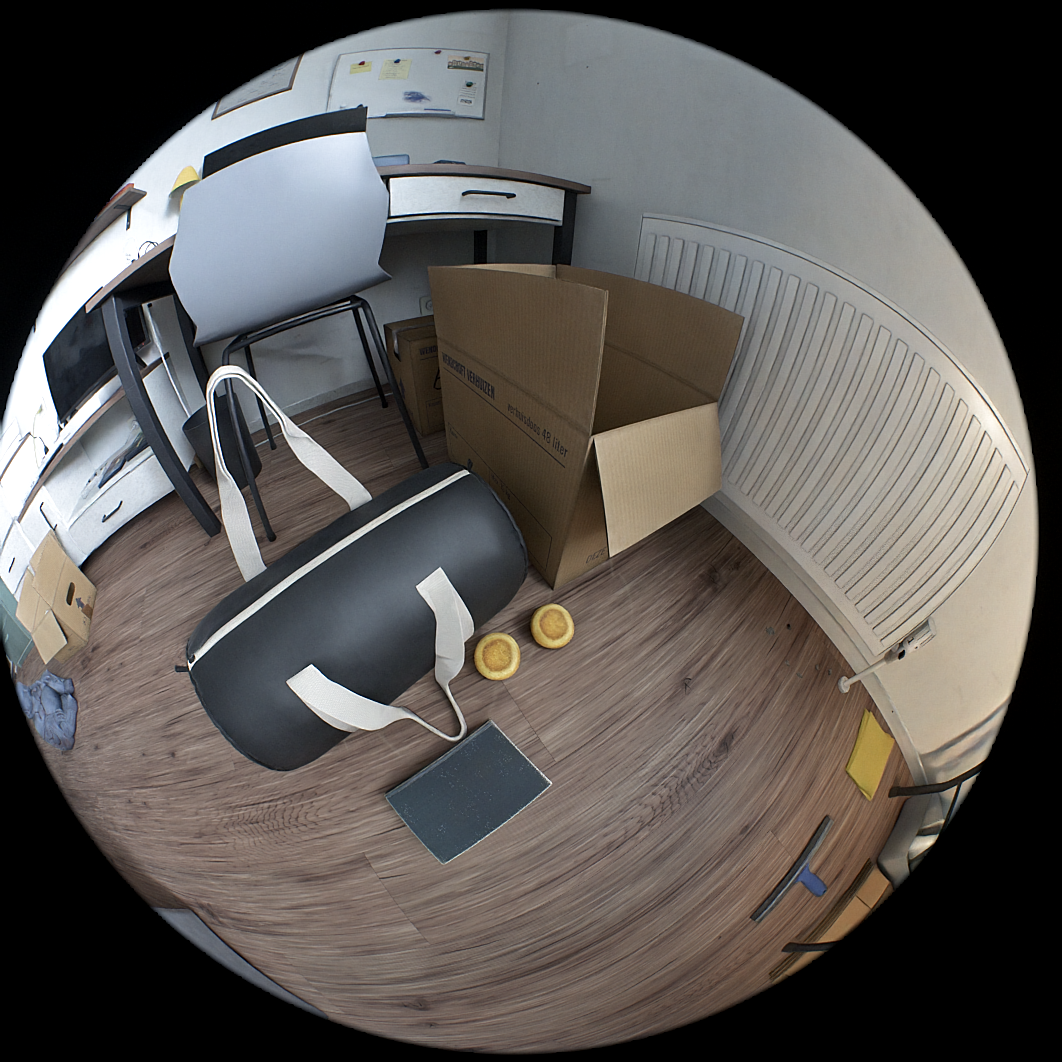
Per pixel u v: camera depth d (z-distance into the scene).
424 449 0.879
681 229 0.365
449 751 0.379
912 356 0.143
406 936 0.176
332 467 0.347
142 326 0.354
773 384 0.390
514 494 0.577
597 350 0.269
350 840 0.284
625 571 0.630
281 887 0.182
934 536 0.185
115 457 0.509
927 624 0.211
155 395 0.481
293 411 1.041
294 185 0.211
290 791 0.315
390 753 0.390
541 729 0.431
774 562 0.618
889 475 0.251
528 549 0.620
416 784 0.342
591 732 0.428
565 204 0.535
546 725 0.436
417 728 0.422
